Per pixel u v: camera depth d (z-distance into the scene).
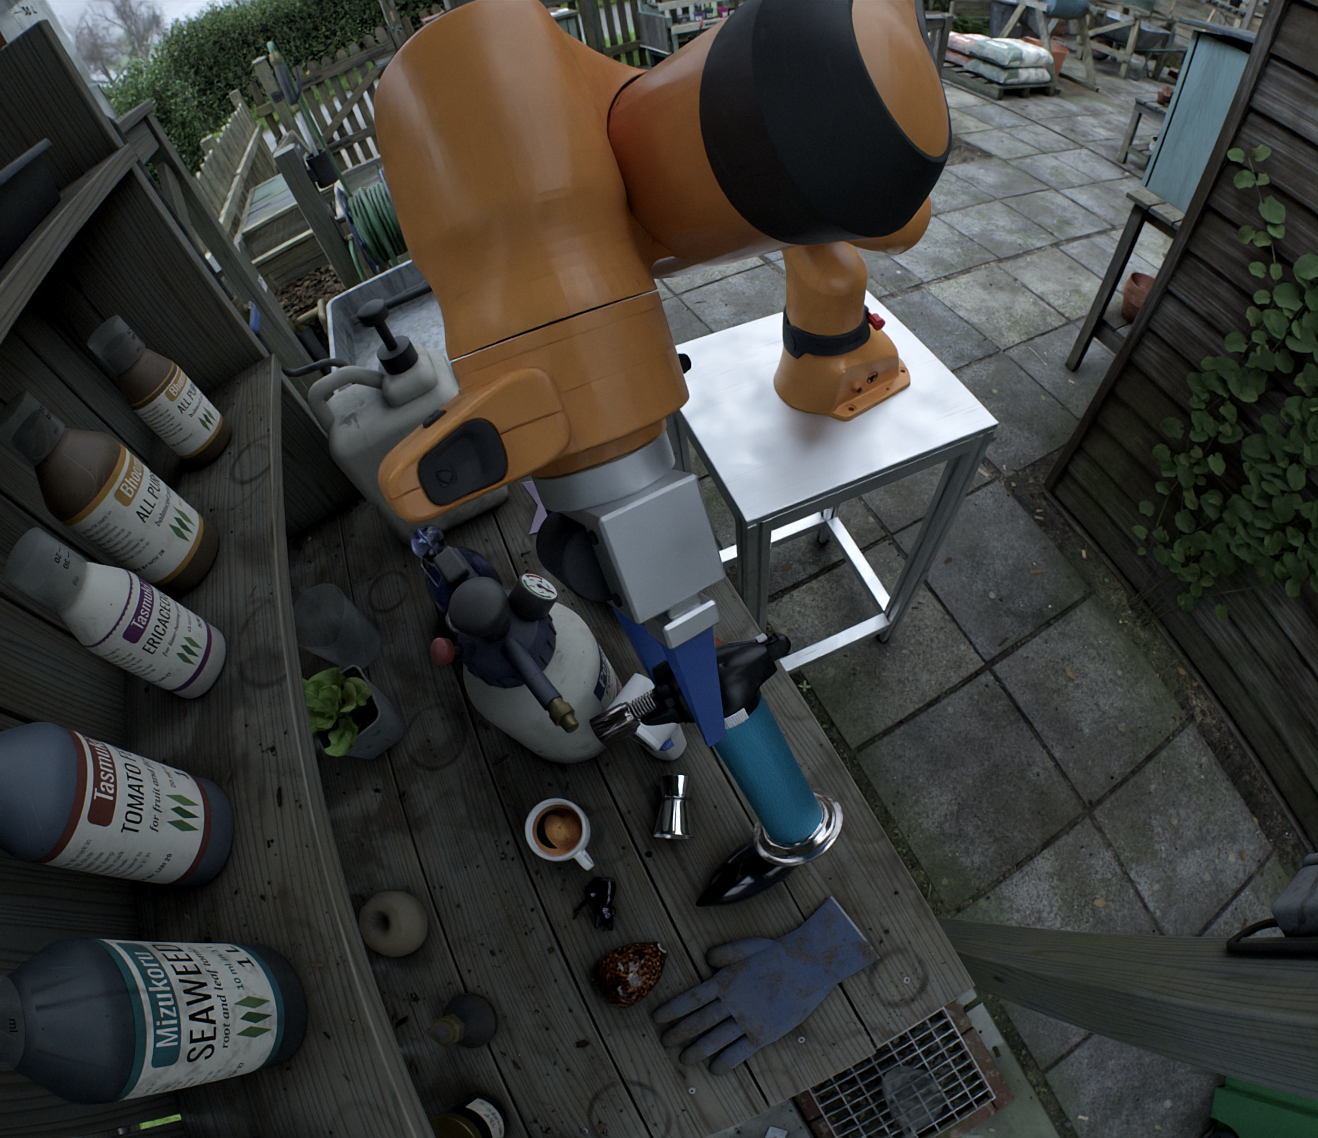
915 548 1.188
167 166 0.788
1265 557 1.002
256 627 0.447
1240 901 1.050
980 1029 1.059
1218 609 1.182
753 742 0.314
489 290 0.186
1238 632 1.192
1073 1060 0.972
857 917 0.550
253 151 2.987
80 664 0.390
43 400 0.427
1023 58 3.289
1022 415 1.915
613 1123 0.468
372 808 0.668
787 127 0.149
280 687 0.416
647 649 0.315
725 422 0.894
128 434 0.572
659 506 0.228
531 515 0.857
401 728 0.705
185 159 3.241
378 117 0.166
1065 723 1.390
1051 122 3.313
